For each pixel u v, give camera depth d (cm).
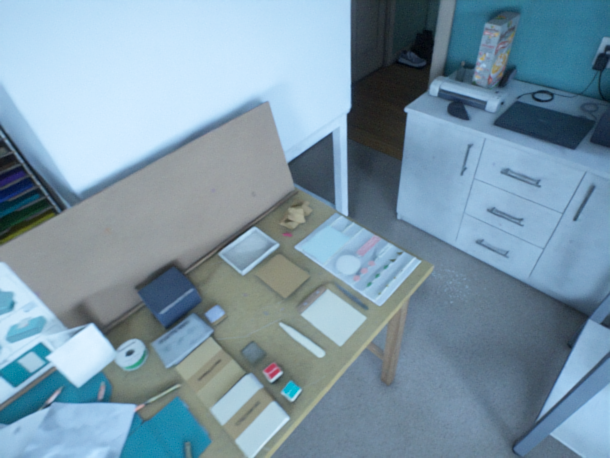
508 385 159.6
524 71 186.8
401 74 378.3
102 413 85.3
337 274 108.5
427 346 174.9
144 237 102.3
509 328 177.6
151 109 98.7
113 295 101.0
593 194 143.7
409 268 107.7
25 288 86.0
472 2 186.0
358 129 312.9
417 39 399.1
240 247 119.5
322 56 138.0
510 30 166.9
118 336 100.8
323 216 126.6
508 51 176.5
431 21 407.5
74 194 99.6
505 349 170.7
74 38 79.4
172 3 91.0
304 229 123.1
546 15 168.0
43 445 81.6
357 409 158.1
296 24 122.4
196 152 105.6
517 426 148.5
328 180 268.6
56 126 84.1
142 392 89.4
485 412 153.0
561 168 146.7
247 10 106.9
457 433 148.6
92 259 94.5
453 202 194.0
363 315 98.6
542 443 143.7
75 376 89.2
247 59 114.2
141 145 101.0
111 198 93.4
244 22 107.9
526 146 150.6
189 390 88.7
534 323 178.3
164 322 98.9
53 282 89.8
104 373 93.6
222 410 82.9
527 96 177.8
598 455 120.2
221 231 119.4
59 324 93.5
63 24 77.0
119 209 95.5
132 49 88.8
